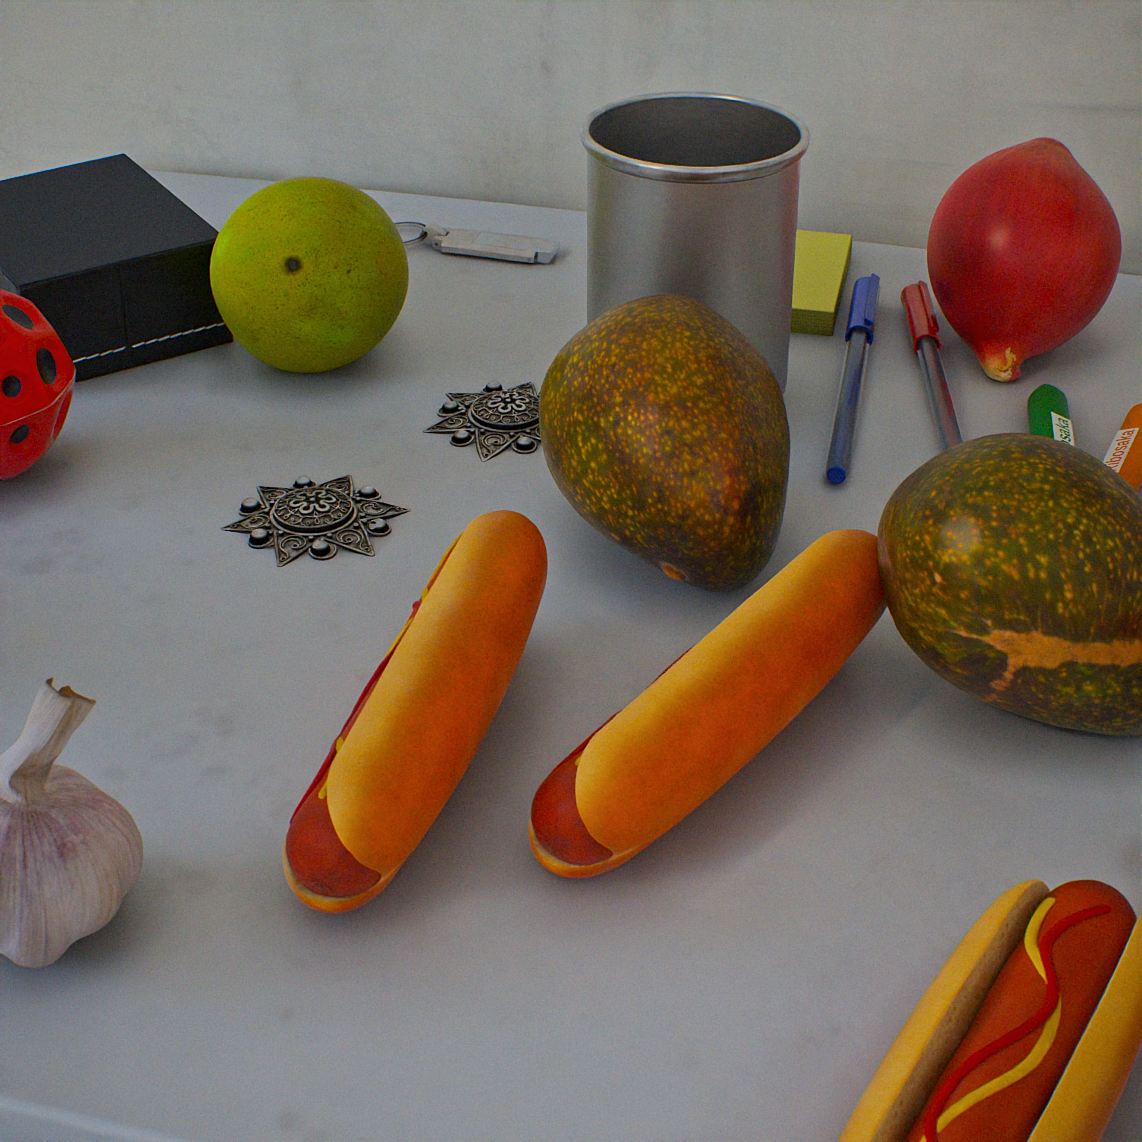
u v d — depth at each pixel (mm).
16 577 639
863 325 768
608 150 664
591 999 484
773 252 680
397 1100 457
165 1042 471
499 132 896
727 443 606
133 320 751
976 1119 410
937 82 834
